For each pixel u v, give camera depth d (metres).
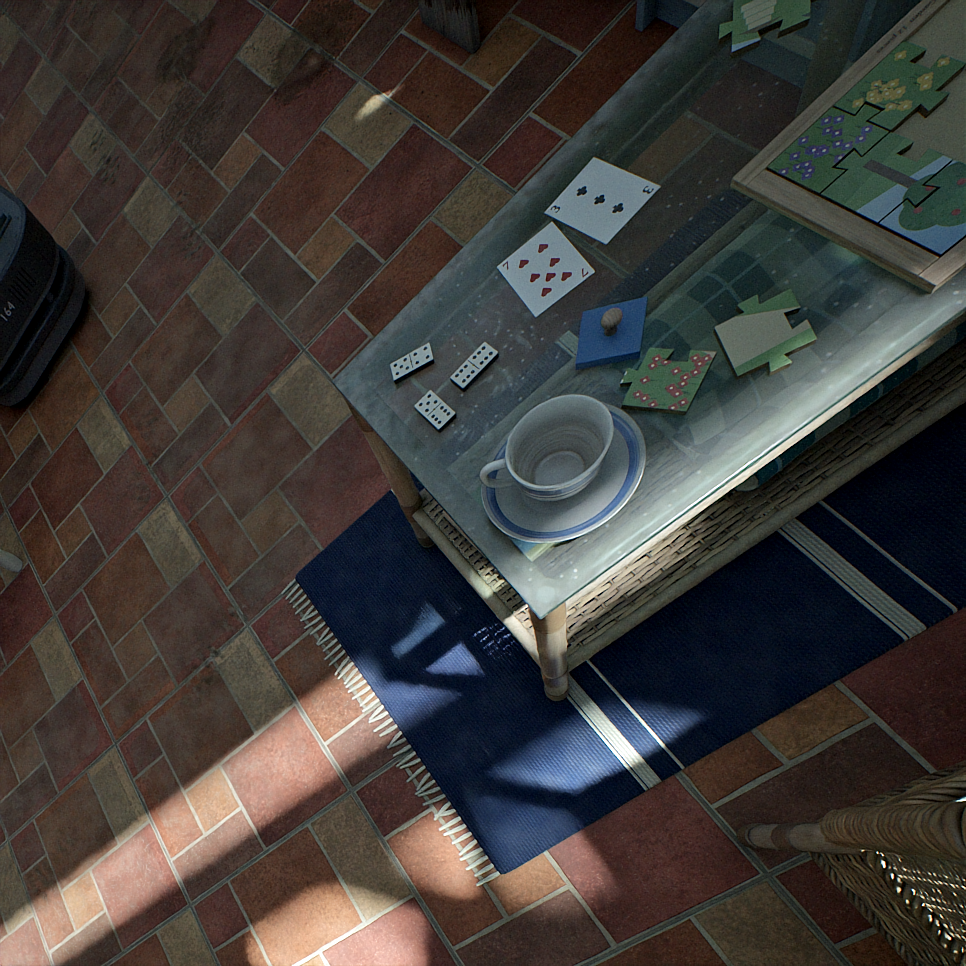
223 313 1.436
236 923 1.231
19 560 1.698
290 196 1.375
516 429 0.554
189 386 1.464
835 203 0.504
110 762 1.453
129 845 1.395
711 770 0.870
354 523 1.192
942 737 0.757
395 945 1.066
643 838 0.902
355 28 1.337
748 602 0.865
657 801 0.898
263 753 1.244
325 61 1.367
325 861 1.150
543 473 0.590
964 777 0.492
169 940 1.309
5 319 1.551
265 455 1.327
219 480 1.384
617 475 0.560
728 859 0.849
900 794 0.597
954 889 0.429
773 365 0.514
